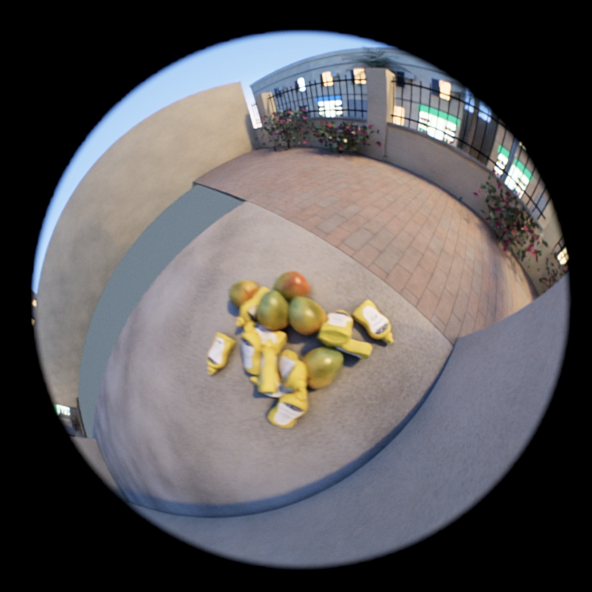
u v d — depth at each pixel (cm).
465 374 28.6
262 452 40.7
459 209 87.3
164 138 103.2
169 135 106.0
